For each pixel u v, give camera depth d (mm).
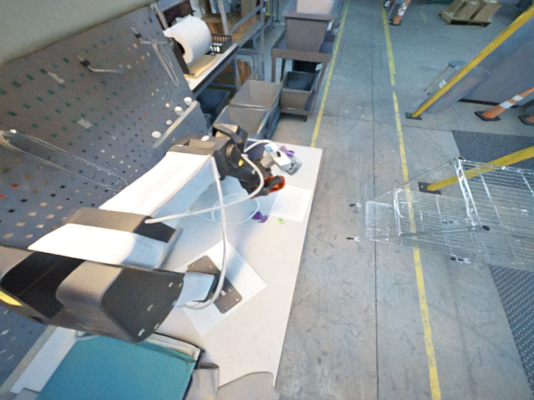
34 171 277
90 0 135
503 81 2176
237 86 1678
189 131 626
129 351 365
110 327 107
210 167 208
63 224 337
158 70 435
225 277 470
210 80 1198
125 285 101
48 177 295
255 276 480
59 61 268
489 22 4171
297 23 1273
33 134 264
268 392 368
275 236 553
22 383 373
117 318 102
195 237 546
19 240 284
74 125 308
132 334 119
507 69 2053
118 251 108
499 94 2327
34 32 114
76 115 307
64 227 117
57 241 109
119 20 326
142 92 412
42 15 115
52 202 311
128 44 353
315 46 1399
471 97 2432
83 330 124
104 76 329
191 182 182
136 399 327
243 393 365
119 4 153
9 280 93
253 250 528
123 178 430
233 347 410
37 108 260
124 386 337
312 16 1209
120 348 368
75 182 335
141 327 127
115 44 331
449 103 2159
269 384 375
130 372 347
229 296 446
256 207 605
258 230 562
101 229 117
